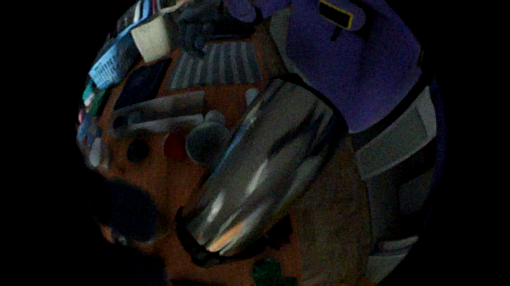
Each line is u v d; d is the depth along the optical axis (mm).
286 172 166
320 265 838
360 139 1446
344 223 1027
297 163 166
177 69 540
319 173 190
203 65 547
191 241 176
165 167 365
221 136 356
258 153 169
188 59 577
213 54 583
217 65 560
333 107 162
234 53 613
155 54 559
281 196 172
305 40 359
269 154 166
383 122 1651
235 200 169
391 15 75
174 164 373
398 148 768
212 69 544
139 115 368
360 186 1196
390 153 859
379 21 130
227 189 173
